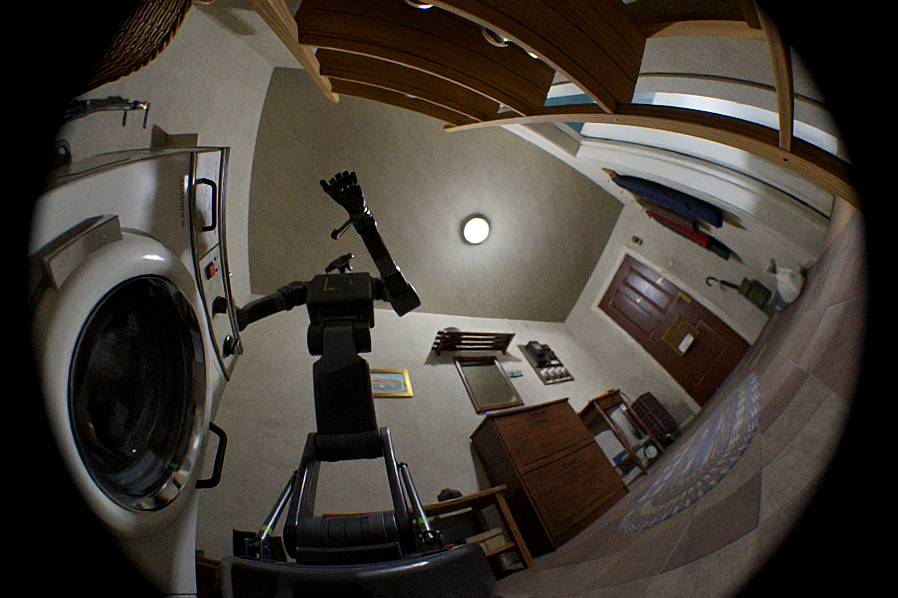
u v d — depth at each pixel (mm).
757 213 549
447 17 381
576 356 2877
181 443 213
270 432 1038
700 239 1438
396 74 656
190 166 239
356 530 318
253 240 1716
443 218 2197
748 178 564
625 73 289
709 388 1500
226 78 640
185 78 368
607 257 3041
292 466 935
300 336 1782
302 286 992
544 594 271
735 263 1388
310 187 1688
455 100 767
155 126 346
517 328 3054
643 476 1092
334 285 1006
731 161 624
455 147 1876
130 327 255
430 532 303
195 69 392
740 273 1332
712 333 1600
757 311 1121
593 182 2446
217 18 286
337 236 715
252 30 489
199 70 420
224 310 439
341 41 357
